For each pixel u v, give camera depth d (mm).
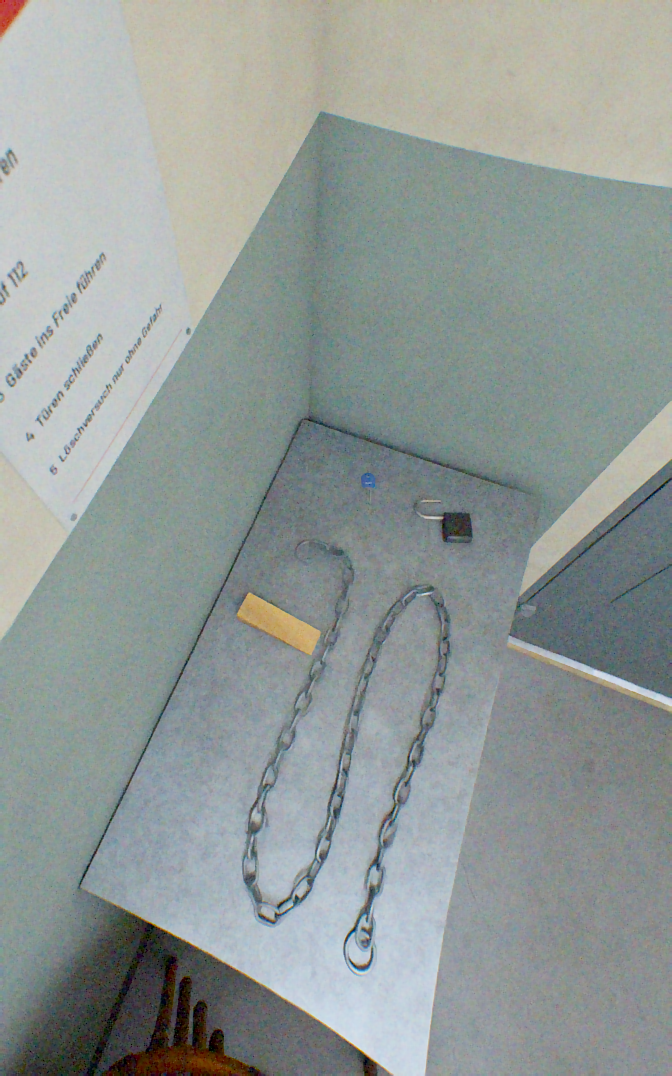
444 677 887
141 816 815
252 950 757
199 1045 1137
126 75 352
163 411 532
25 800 548
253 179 555
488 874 1545
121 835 806
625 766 1655
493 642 917
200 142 448
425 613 935
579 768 1650
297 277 779
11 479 368
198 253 499
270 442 935
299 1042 1420
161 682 821
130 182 381
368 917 756
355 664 901
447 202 691
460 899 1523
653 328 731
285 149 604
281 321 776
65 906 774
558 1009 1457
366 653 908
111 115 349
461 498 1022
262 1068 1407
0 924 605
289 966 752
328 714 870
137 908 774
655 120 575
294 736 845
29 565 418
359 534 992
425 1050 729
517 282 742
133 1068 938
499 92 592
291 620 915
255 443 854
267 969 751
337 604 927
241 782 832
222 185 501
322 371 1020
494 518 1006
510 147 624
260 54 497
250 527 1004
